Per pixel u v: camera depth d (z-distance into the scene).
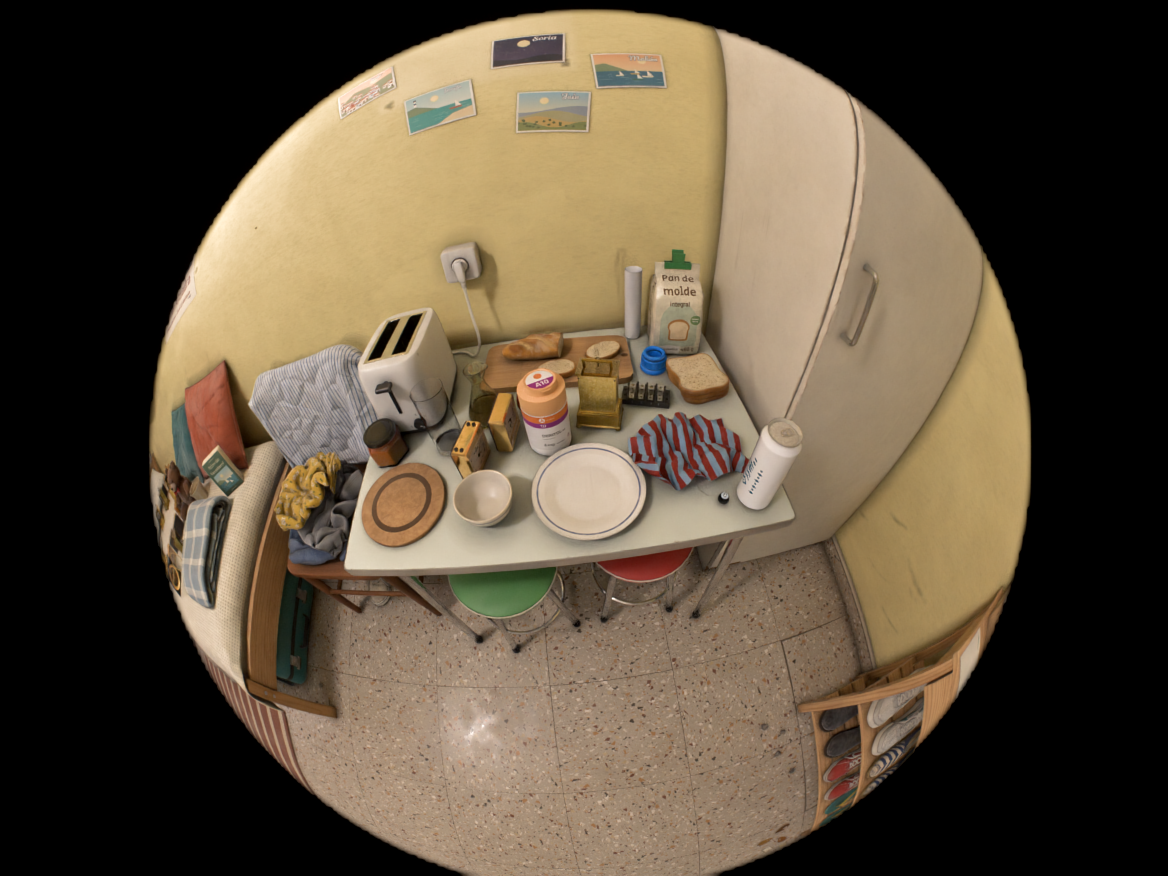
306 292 0.703
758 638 1.079
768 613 1.132
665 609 1.183
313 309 0.748
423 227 0.670
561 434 0.649
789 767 0.741
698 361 0.777
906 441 0.754
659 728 0.921
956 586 0.541
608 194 0.677
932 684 0.327
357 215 0.597
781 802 0.639
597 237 0.758
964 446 0.552
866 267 0.369
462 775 0.806
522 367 0.827
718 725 0.903
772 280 0.586
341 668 1.016
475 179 0.608
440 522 0.601
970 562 0.498
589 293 0.874
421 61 0.306
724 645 1.080
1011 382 0.316
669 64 0.407
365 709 0.923
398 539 0.570
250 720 0.637
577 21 0.279
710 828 0.629
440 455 0.696
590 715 0.964
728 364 0.867
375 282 0.746
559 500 0.612
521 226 0.715
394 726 0.898
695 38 0.313
